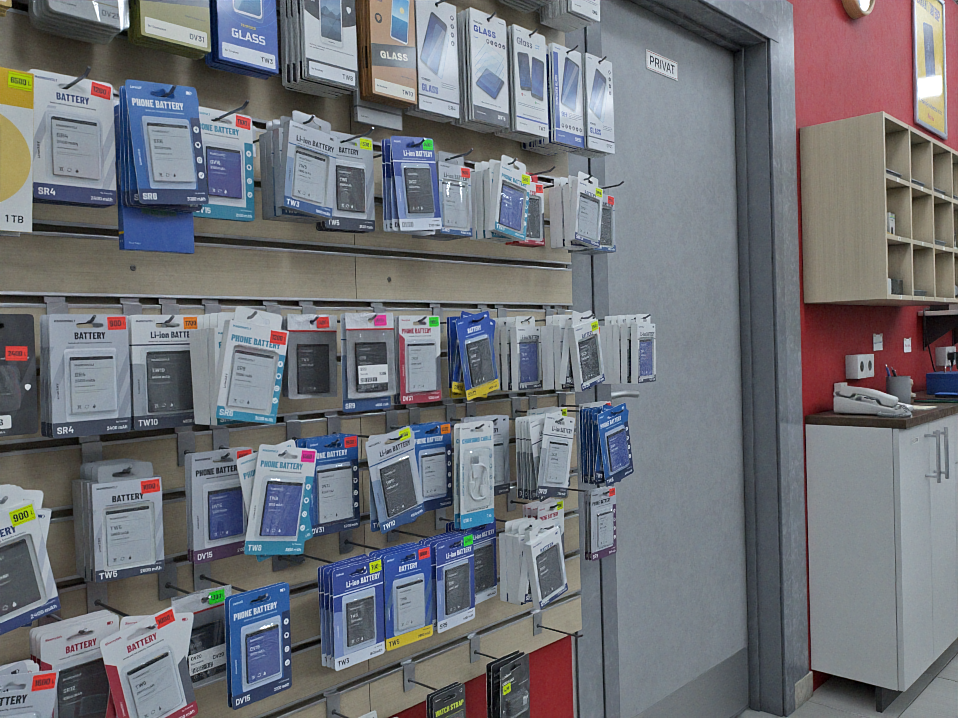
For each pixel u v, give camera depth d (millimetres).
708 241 2398
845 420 2548
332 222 1156
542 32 1663
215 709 1134
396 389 1269
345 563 1137
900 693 2629
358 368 1129
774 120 2468
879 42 3189
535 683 1659
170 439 1091
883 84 3217
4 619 767
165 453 1086
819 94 2752
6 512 763
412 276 1403
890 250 2679
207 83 1134
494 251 1553
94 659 923
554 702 1702
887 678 2489
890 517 2467
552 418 1357
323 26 1158
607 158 2033
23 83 805
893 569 2467
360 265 1323
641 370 1543
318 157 1083
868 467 2506
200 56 1047
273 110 1209
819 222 2592
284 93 1223
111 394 935
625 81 2094
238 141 1056
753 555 2530
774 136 2467
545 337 1445
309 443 1134
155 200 931
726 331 2473
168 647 933
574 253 1640
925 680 2727
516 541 1339
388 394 1169
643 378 1556
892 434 2461
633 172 2116
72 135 890
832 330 2814
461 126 1420
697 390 2343
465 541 1280
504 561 1357
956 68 3988
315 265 1260
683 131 2301
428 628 1220
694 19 2269
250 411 956
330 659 1117
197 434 1118
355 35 1198
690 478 2310
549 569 1343
